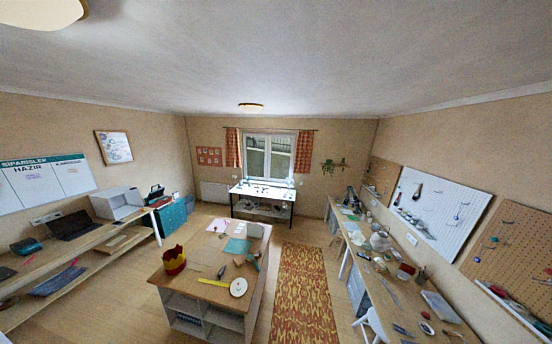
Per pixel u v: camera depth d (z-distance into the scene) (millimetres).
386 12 414
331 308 1798
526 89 937
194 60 748
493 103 1108
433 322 1125
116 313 1684
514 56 612
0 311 1369
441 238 1370
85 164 1989
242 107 1951
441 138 1487
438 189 1445
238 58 711
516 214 927
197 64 793
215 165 3836
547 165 842
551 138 838
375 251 1789
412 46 567
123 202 2443
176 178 3546
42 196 1674
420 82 945
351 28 482
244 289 1197
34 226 1648
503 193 1008
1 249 1471
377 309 1196
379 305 1225
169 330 1559
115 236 2268
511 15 410
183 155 3692
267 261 2072
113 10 441
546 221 815
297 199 3608
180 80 1071
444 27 463
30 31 556
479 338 1056
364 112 2338
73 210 1929
